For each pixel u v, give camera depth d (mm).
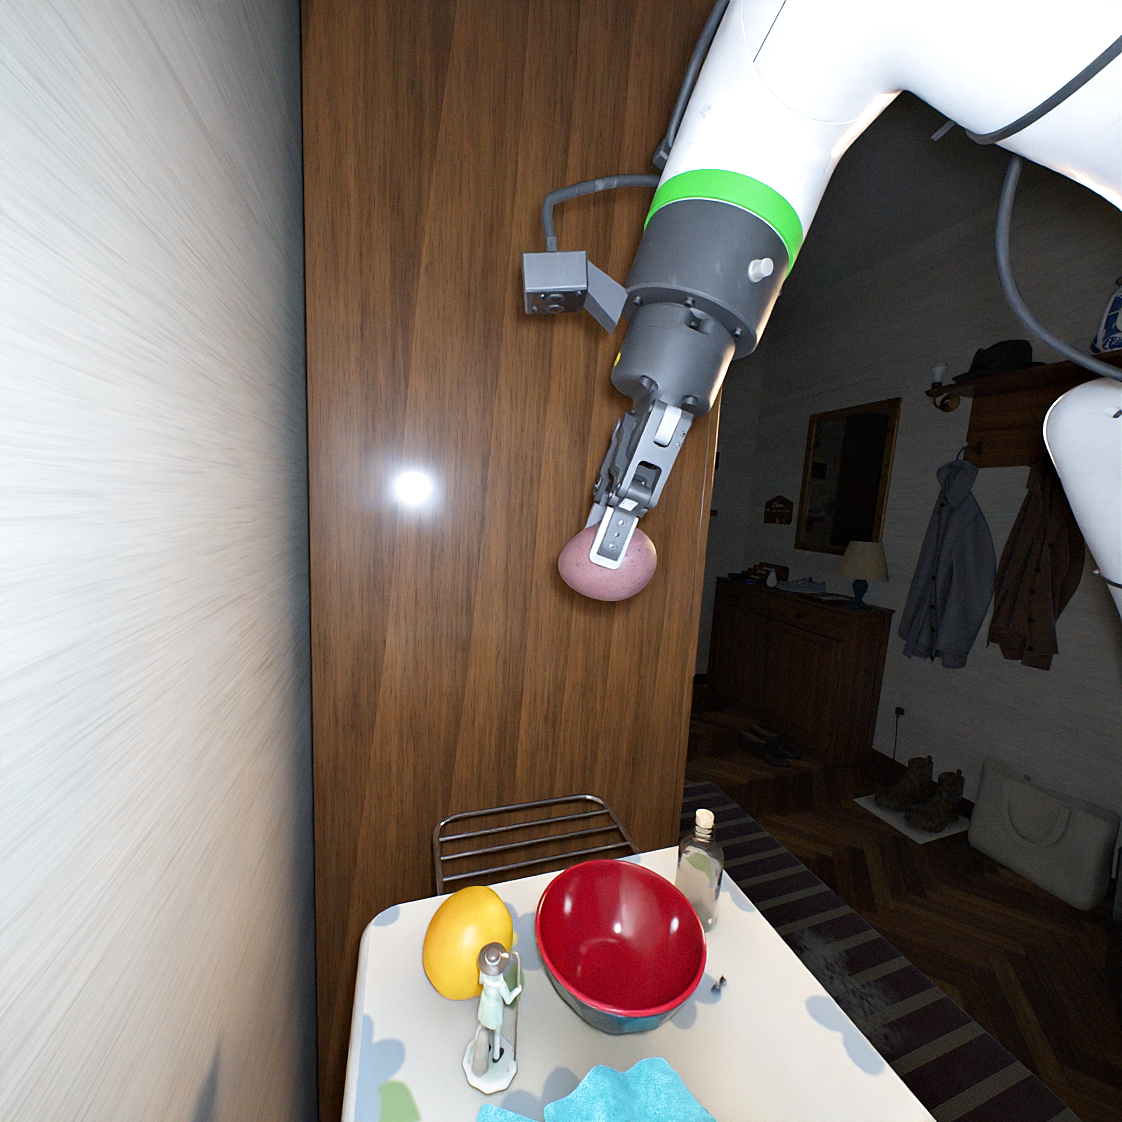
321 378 549
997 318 1953
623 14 598
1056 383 1758
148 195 249
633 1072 303
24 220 169
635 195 635
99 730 214
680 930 367
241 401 391
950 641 1962
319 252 531
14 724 167
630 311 332
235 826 389
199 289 311
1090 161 209
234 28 367
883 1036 1139
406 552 607
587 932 386
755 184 264
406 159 545
